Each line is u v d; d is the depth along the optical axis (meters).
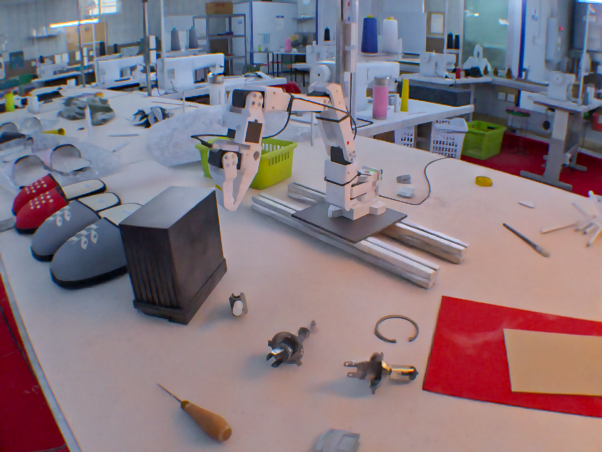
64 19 8.282
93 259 0.635
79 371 0.464
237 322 0.570
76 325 0.546
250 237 0.802
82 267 0.626
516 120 4.645
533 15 4.790
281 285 0.654
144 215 0.542
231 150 0.558
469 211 0.913
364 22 1.635
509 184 1.082
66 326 0.542
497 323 0.550
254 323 0.569
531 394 0.424
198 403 0.435
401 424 0.408
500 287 0.637
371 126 1.740
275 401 0.442
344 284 0.656
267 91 0.551
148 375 0.470
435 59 3.872
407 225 0.785
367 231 0.742
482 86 5.369
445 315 0.573
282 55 11.687
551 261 0.705
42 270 0.678
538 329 0.530
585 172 3.782
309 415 0.424
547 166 3.338
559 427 0.376
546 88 4.074
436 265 0.645
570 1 6.198
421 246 0.753
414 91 2.446
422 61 3.962
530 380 0.442
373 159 1.265
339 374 0.481
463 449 0.371
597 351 0.471
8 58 7.666
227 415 0.422
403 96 2.057
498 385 0.444
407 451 0.376
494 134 3.987
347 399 0.444
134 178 1.126
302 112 1.917
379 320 0.570
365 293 0.633
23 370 1.402
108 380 0.456
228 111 0.570
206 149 1.058
